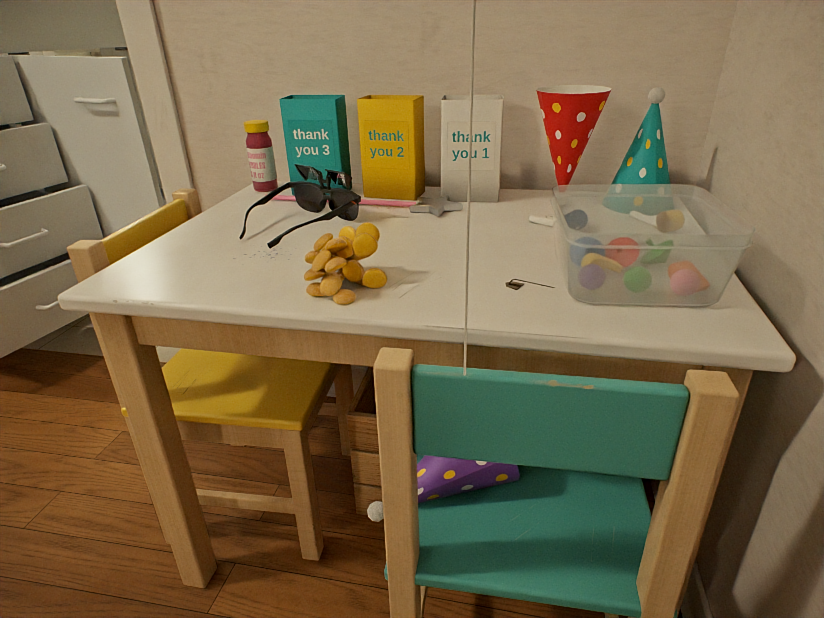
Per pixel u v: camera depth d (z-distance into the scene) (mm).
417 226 766
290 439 760
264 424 748
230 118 1001
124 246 739
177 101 1007
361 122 840
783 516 535
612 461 438
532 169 933
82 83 1289
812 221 522
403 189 869
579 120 741
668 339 487
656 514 468
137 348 645
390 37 884
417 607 564
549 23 831
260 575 854
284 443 765
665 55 820
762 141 649
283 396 791
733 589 638
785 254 569
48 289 1316
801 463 509
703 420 397
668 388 404
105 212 1453
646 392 404
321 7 885
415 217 800
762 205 634
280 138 999
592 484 630
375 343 577
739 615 619
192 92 993
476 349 555
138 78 990
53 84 1324
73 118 1348
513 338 506
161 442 704
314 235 743
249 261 668
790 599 514
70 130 1370
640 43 819
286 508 838
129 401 679
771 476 564
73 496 1008
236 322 564
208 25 934
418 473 601
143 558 887
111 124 1311
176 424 731
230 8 914
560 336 498
